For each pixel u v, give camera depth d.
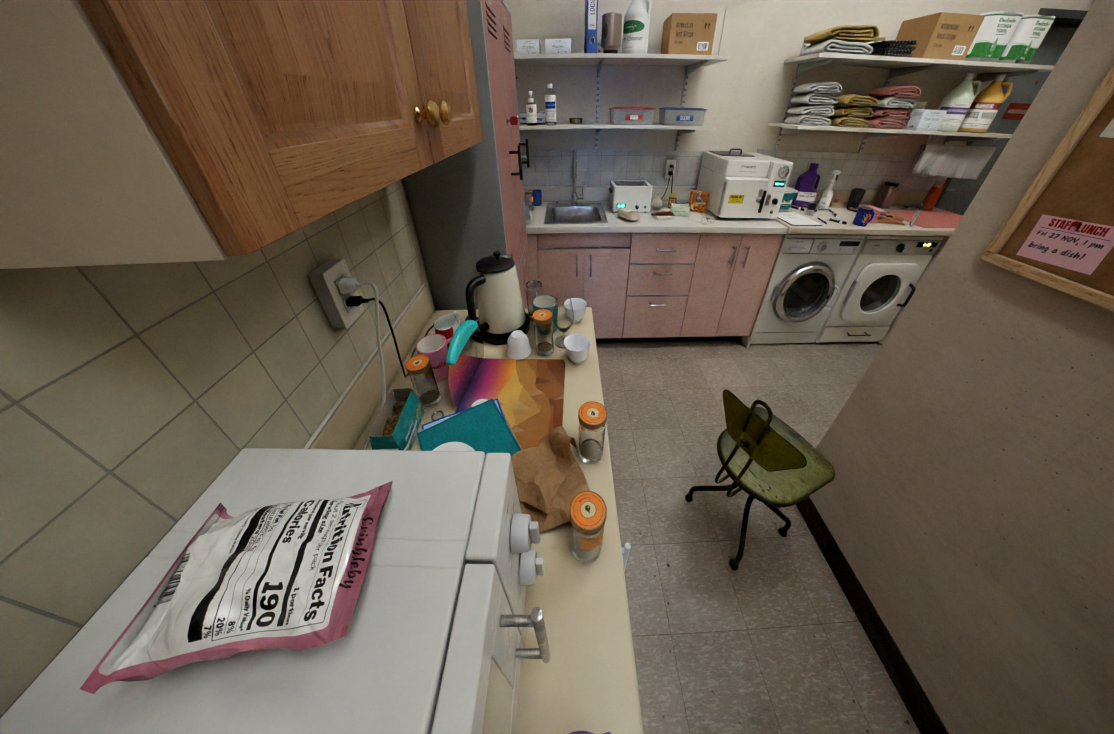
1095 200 0.575
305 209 0.250
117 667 0.188
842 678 0.992
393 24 0.378
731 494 1.085
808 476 1.100
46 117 0.154
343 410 0.657
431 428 0.723
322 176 0.269
